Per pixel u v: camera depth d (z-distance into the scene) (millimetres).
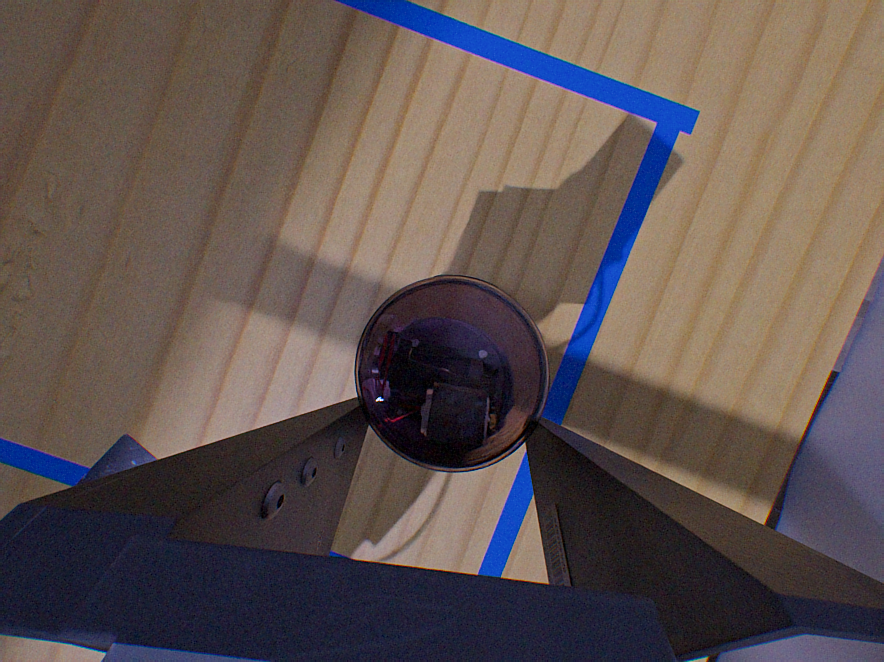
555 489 93
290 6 239
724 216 245
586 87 241
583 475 77
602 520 67
